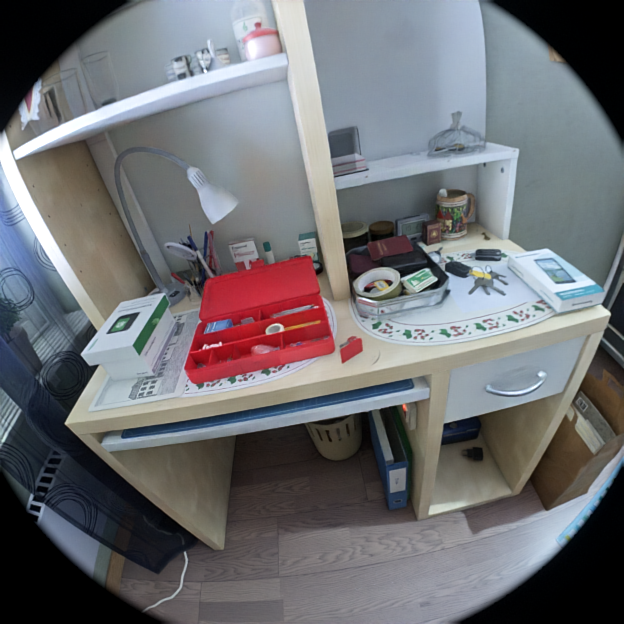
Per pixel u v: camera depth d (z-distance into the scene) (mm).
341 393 559
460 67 652
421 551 835
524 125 776
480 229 830
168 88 438
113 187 745
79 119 444
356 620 714
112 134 691
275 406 564
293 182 798
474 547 806
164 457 768
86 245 643
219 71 433
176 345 657
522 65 686
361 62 640
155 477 708
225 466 1132
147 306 632
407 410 684
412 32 608
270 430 1310
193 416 528
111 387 582
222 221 840
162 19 567
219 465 1083
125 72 619
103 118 449
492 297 580
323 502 1022
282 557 896
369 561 844
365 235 876
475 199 838
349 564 847
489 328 515
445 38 615
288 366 540
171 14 564
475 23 593
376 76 658
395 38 615
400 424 867
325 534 934
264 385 516
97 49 578
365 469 1091
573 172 855
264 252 901
